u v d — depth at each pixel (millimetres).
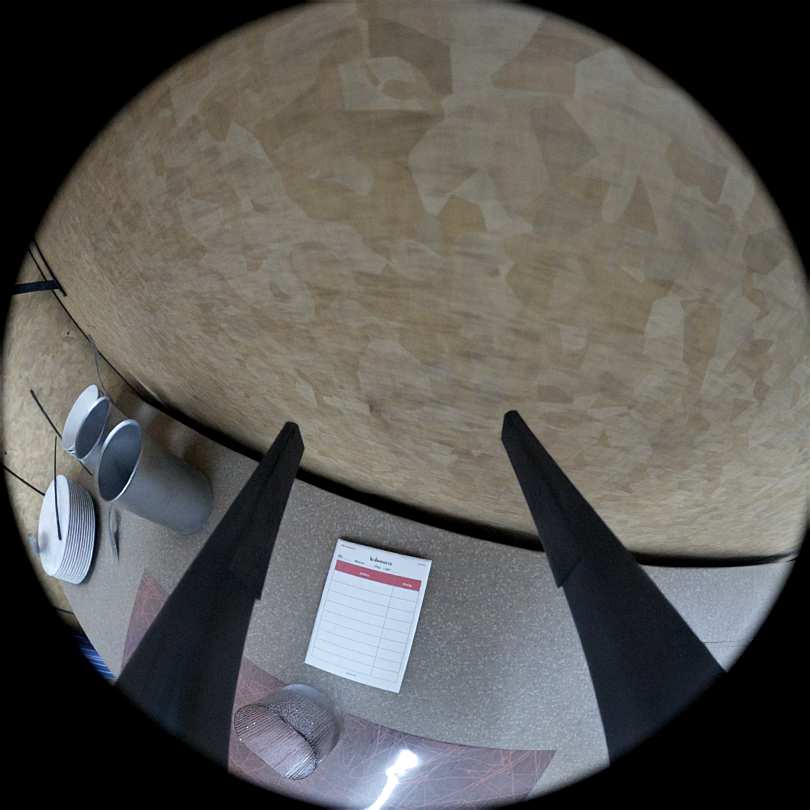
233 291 120
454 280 85
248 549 54
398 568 272
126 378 476
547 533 62
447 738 162
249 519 58
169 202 80
